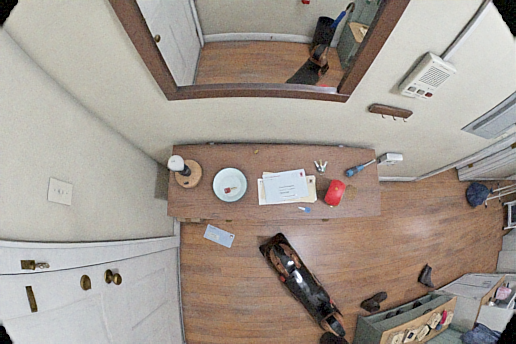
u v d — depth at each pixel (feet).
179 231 5.250
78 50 0.992
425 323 3.134
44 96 1.109
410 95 1.493
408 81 1.348
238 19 1.019
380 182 5.575
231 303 4.869
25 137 0.945
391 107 1.869
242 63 1.438
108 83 1.519
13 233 0.747
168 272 4.391
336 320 3.702
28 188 1.014
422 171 4.569
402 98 1.705
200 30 1.087
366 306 4.432
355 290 4.892
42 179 1.216
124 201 2.856
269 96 1.819
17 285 0.614
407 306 4.432
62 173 1.526
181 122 2.473
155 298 3.511
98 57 1.156
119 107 1.970
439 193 5.474
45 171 1.260
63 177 1.543
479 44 0.593
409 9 0.711
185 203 2.845
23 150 0.935
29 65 0.769
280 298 4.902
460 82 1.139
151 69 1.358
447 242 5.058
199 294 4.913
